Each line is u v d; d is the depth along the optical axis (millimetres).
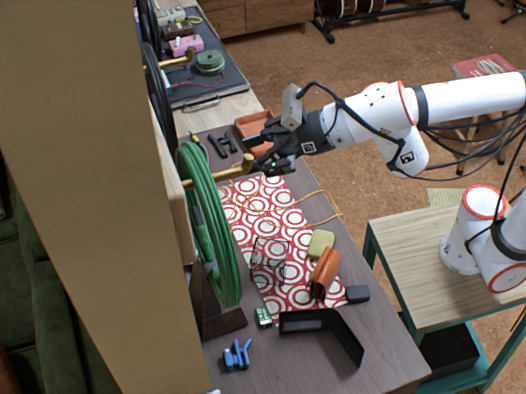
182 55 2025
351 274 1375
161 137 600
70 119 345
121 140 372
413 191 2674
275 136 1037
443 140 2918
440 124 2821
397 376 1186
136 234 440
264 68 3361
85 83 331
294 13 3418
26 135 340
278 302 1322
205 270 780
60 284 1380
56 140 351
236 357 1206
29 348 1686
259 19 3362
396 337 1253
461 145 2891
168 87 1844
